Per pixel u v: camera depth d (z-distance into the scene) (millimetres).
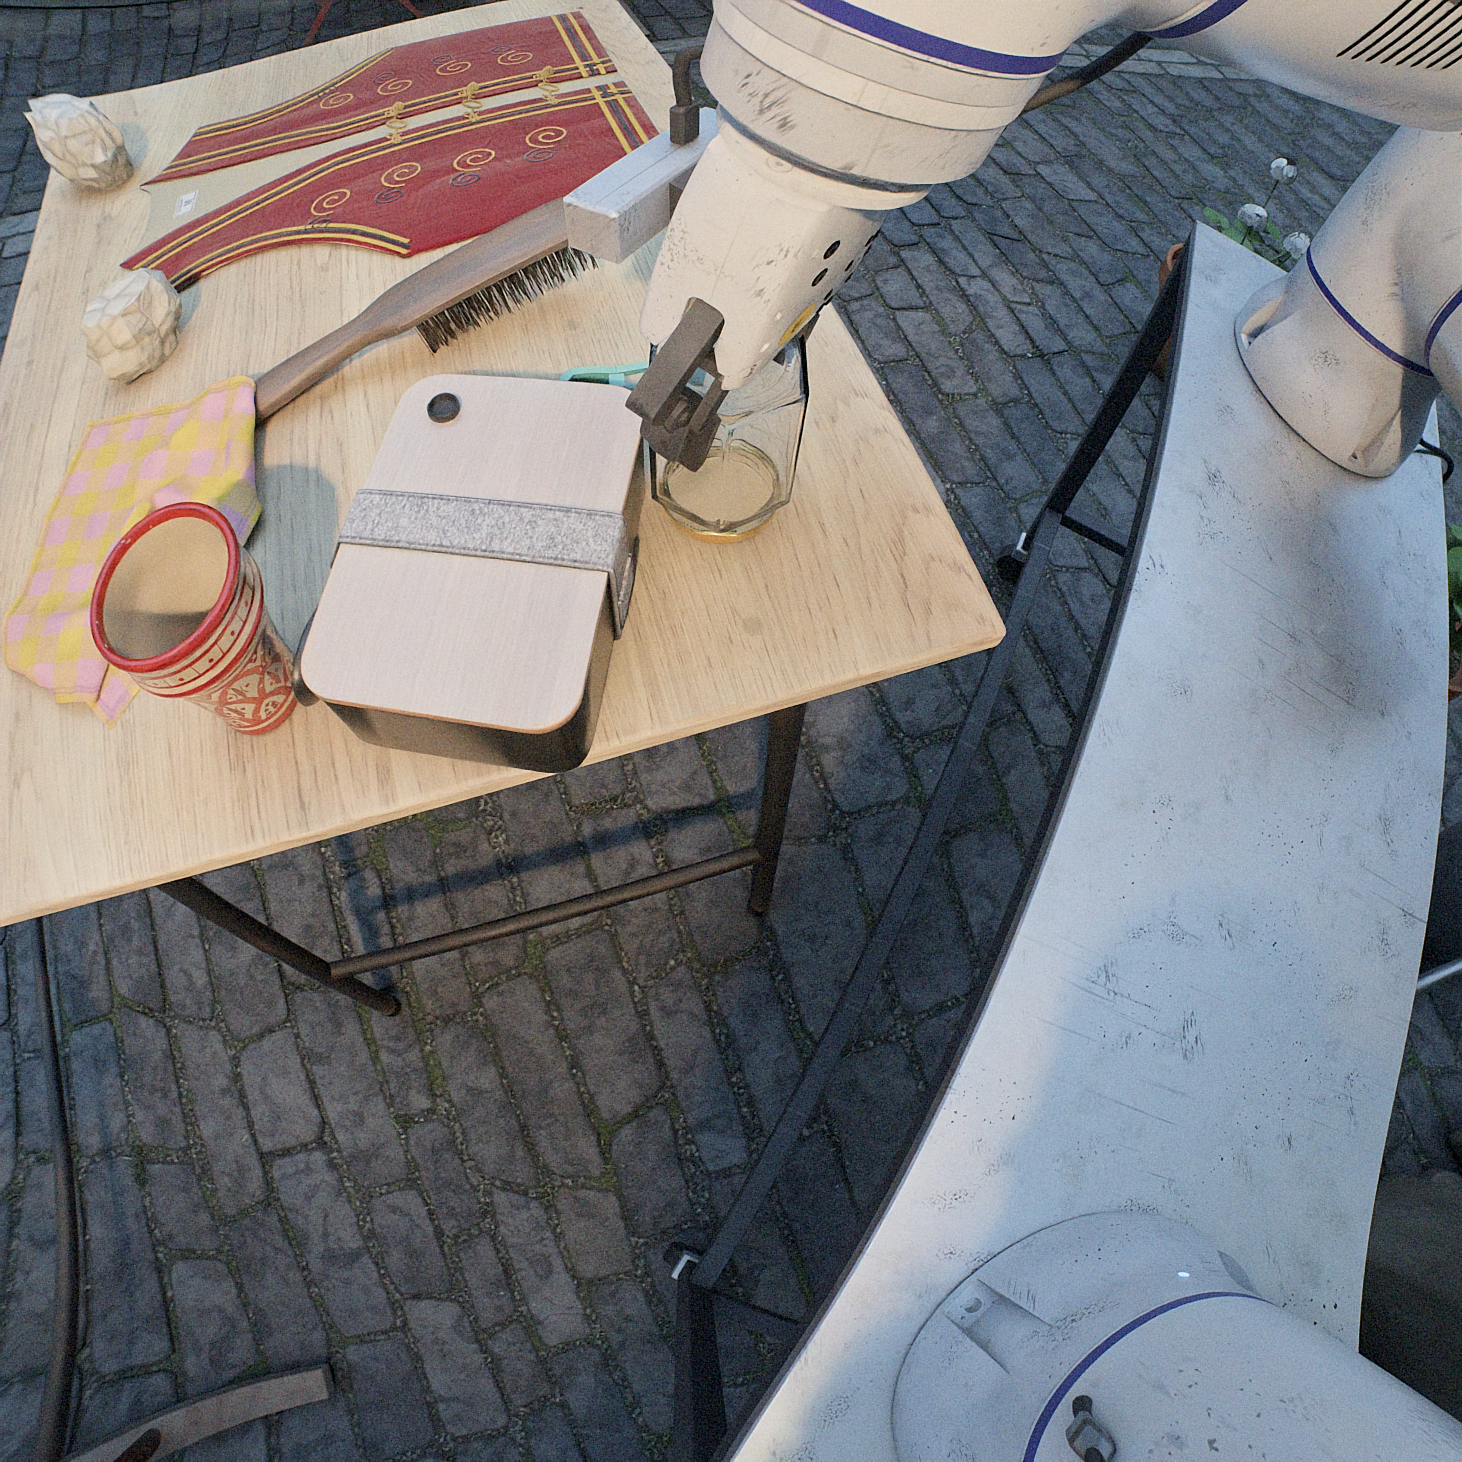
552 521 375
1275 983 399
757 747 1199
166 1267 866
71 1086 948
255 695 368
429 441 394
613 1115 1007
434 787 399
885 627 439
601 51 672
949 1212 356
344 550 370
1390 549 522
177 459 468
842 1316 334
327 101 648
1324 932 410
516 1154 981
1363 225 427
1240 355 587
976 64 161
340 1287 880
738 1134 1004
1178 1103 375
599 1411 836
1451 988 1066
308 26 2154
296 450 473
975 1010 409
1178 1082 379
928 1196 360
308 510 456
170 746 399
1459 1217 806
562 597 364
